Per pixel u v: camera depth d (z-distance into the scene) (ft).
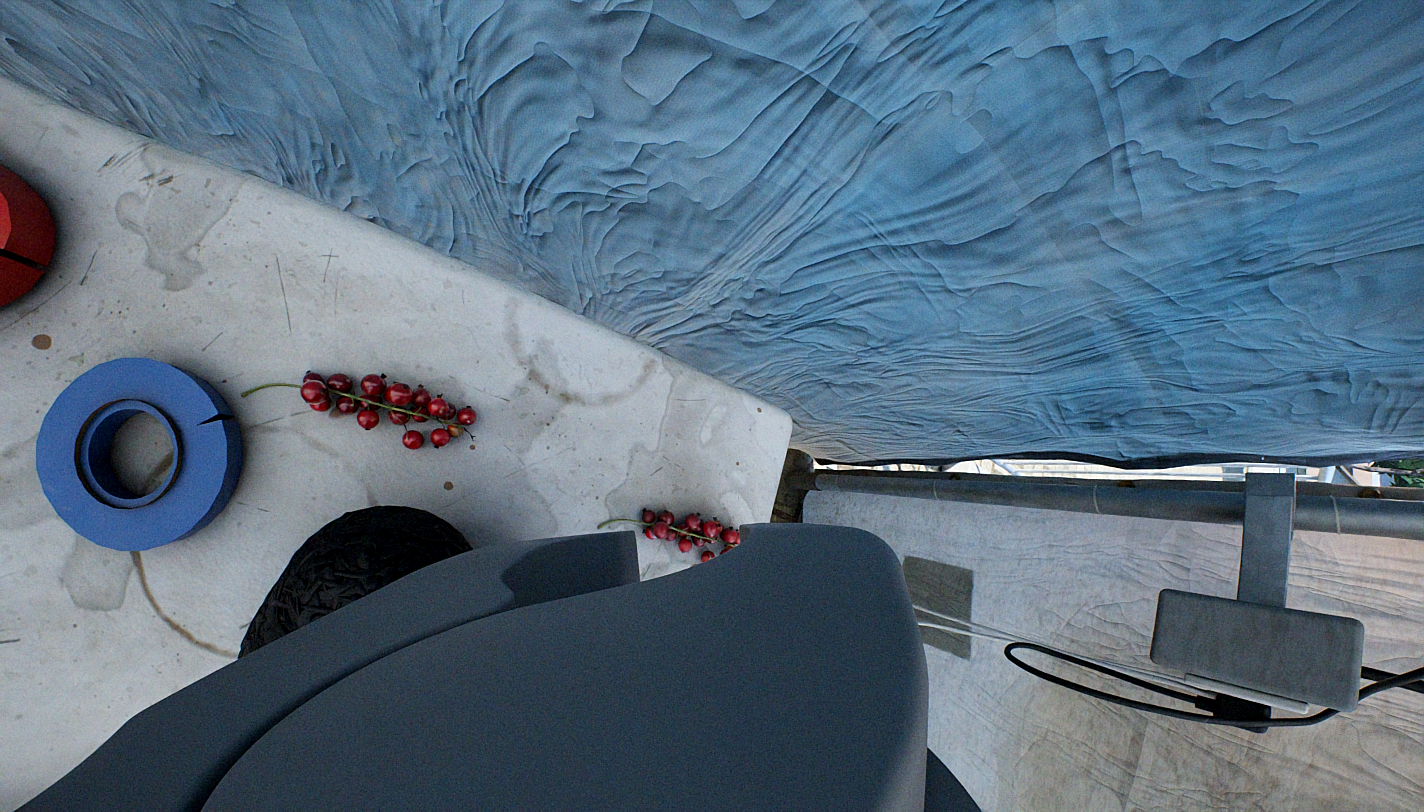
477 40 0.759
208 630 0.436
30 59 0.856
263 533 0.473
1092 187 0.725
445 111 0.981
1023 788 1.830
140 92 0.875
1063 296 1.037
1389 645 0.923
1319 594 1.136
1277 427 1.186
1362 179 0.447
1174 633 0.871
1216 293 0.814
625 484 0.723
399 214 1.447
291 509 0.490
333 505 0.515
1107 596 1.805
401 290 0.552
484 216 1.445
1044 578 2.067
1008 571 2.238
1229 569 1.440
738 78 0.711
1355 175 0.445
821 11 0.581
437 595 0.165
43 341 0.330
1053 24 0.506
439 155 1.160
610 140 0.962
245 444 0.463
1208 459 1.611
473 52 0.789
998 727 2.010
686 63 0.699
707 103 0.775
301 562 0.341
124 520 0.359
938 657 2.412
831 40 0.618
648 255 1.404
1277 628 0.697
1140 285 0.893
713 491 0.812
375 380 0.503
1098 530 1.926
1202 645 0.815
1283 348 0.884
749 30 0.632
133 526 0.365
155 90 0.876
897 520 2.968
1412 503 0.890
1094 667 1.151
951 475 2.716
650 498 0.747
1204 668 0.797
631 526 0.729
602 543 0.311
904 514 2.930
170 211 0.399
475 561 0.214
